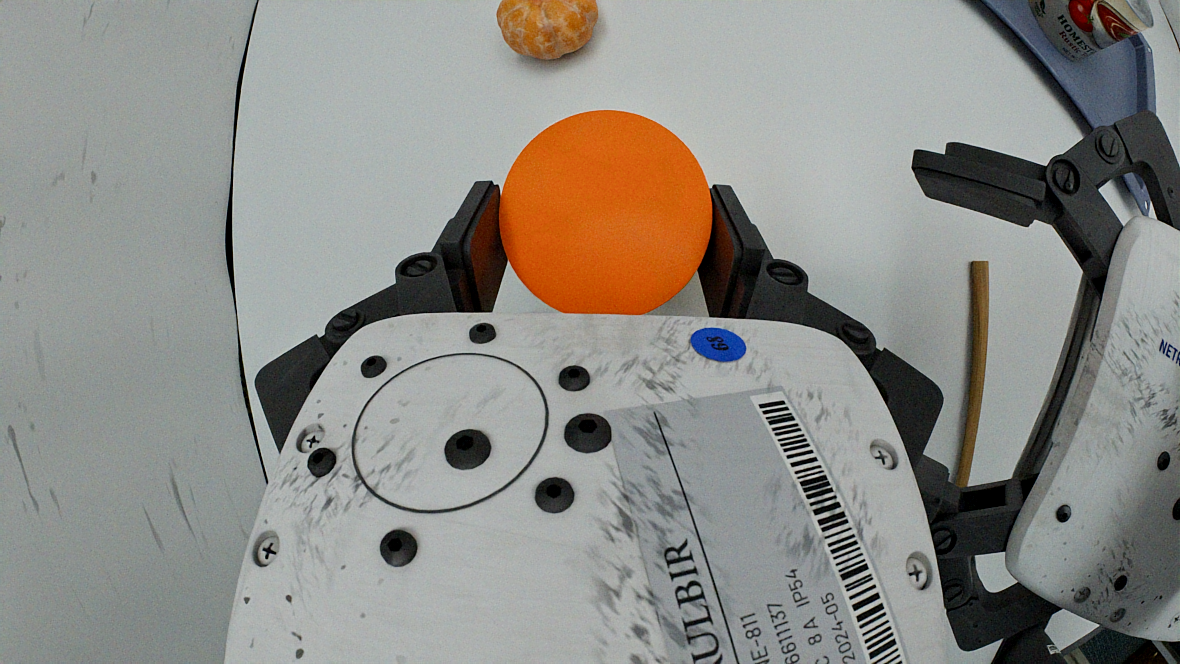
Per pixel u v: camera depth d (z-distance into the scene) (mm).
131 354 215
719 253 115
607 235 127
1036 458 83
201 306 287
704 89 225
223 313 311
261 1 279
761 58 215
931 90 191
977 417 202
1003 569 215
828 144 215
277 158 293
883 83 199
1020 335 198
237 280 320
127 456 205
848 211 219
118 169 189
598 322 73
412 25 254
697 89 226
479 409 57
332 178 283
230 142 300
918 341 219
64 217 150
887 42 192
